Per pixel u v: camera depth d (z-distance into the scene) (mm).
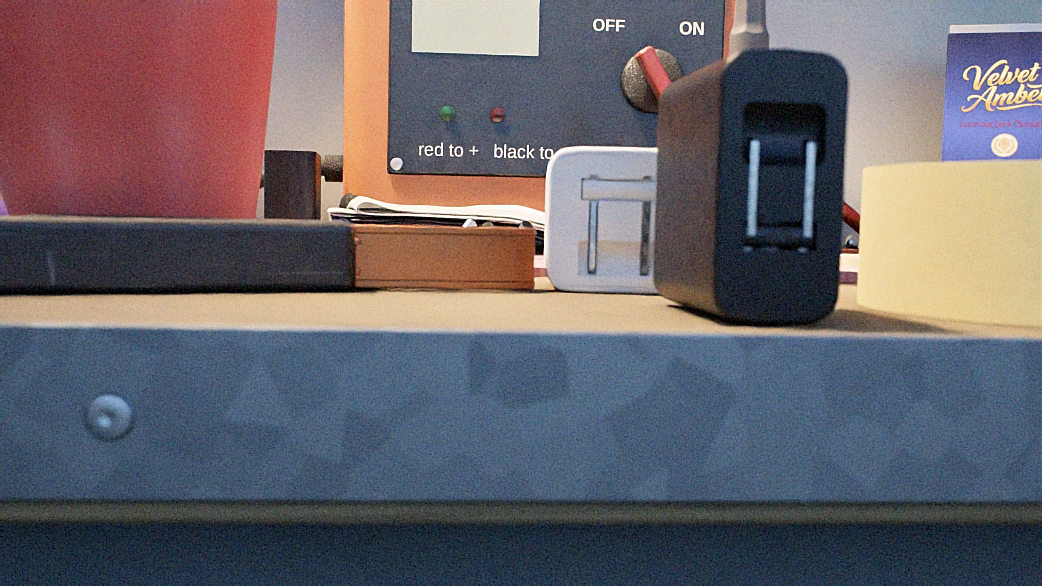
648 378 212
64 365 204
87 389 205
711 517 219
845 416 216
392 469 210
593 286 319
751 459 215
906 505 221
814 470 216
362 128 646
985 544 270
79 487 206
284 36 829
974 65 793
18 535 252
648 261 321
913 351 216
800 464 216
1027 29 783
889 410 216
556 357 211
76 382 204
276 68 830
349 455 209
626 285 319
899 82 866
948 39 799
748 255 232
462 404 210
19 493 205
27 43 328
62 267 273
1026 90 786
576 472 213
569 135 651
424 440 210
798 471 216
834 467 216
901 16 862
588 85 650
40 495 205
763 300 233
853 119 866
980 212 252
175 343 205
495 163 649
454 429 210
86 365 204
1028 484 220
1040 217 243
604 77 650
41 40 327
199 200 355
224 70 351
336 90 835
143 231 281
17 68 332
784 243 234
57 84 331
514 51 644
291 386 207
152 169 343
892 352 215
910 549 268
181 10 335
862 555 268
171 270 284
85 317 222
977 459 218
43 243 271
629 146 654
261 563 257
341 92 835
